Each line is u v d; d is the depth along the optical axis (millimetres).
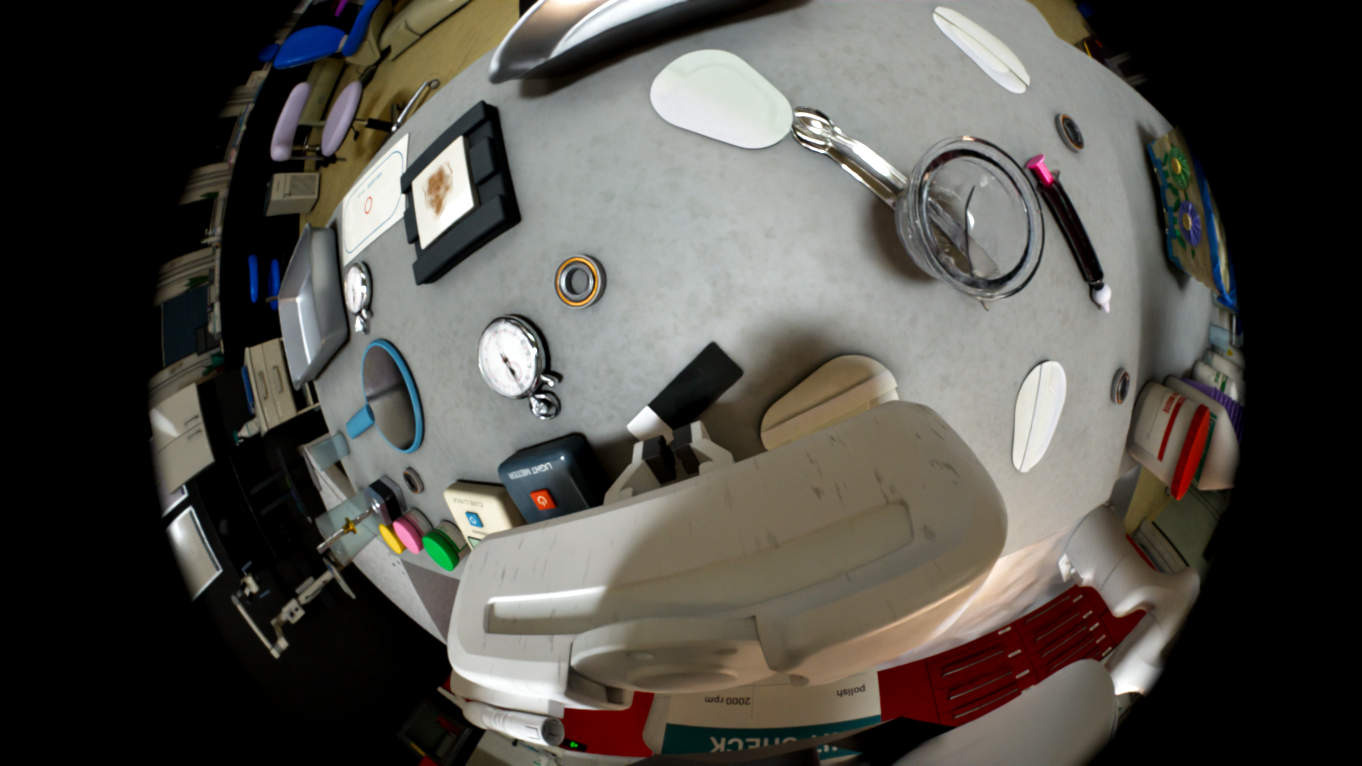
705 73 133
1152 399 105
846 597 54
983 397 159
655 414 197
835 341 169
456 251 173
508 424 224
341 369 266
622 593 88
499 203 159
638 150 156
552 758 1001
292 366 253
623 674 70
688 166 155
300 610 652
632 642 59
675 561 90
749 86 132
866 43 110
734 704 117
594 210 170
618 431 207
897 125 126
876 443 96
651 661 63
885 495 80
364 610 1309
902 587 51
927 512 69
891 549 69
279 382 926
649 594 85
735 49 127
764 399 185
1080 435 145
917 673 873
